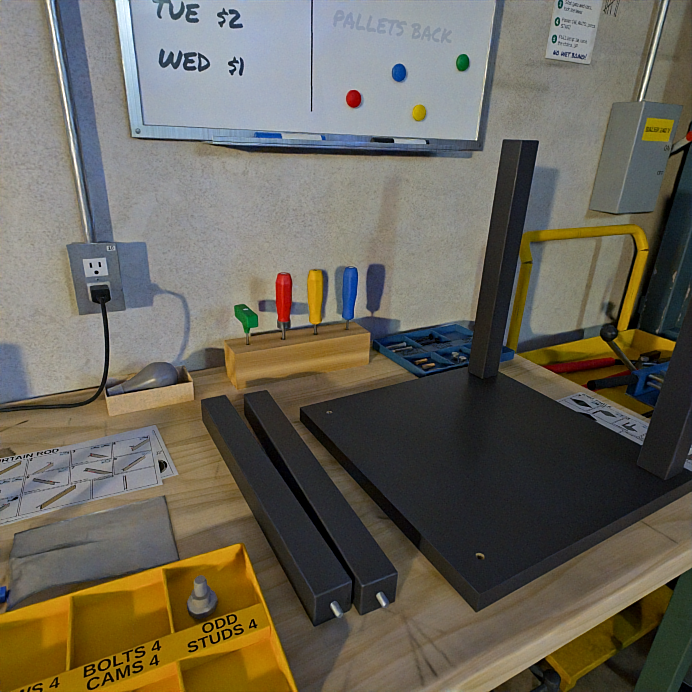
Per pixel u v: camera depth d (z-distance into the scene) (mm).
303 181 938
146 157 800
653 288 1421
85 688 386
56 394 867
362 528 524
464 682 420
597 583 520
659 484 640
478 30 982
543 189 1237
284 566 511
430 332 1157
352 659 433
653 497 615
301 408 785
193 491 629
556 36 1084
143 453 697
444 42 958
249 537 560
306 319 1050
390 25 897
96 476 647
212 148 841
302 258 994
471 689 427
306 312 1044
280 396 868
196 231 878
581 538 545
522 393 861
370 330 1142
